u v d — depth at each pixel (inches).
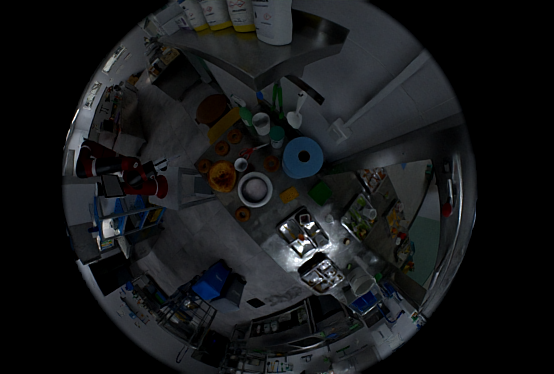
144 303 43.11
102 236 16.64
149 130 73.09
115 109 42.14
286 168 23.64
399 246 27.27
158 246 73.77
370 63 4.20
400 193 59.51
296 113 17.76
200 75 61.20
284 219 30.56
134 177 13.88
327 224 29.79
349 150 16.29
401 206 25.83
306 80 12.10
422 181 56.18
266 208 30.82
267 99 25.98
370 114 8.53
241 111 24.24
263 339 41.61
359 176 28.95
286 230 30.55
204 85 68.54
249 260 67.70
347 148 16.41
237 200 31.30
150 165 16.29
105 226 26.30
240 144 31.05
